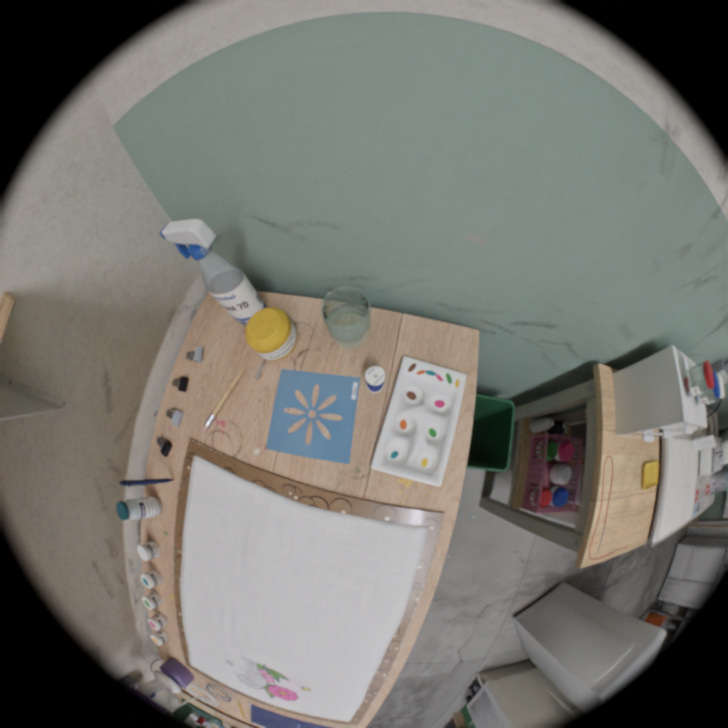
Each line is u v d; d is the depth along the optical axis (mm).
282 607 257
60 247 101
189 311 456
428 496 343
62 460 133
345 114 158
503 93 99
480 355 633
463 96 117
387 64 98
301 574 287
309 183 255
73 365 174
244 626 227
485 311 444
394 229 313
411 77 109
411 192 247
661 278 177
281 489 340
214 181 244
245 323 424
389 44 75
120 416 287
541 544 850
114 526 218
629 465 346
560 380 646
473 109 127
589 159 117
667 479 288
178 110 111
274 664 188
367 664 206
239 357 424
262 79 107
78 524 126
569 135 107
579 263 253
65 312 145
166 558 267
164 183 227
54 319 124
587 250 226
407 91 125
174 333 422
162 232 211
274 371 415
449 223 279
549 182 170
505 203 222
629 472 339
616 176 113
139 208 228
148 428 366
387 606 266
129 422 311
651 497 298
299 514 326
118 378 281
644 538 254
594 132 86
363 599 272
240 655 186
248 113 147
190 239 226
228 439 370
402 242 334
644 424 291
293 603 263
